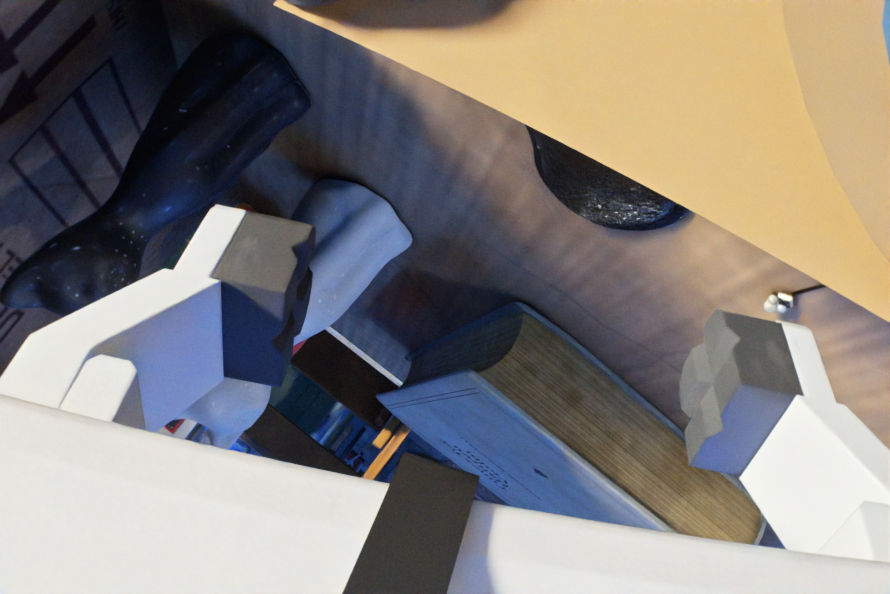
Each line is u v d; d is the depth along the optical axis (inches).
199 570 2.23
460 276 12.03
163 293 3.57
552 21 3.57
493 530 2.54
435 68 3.52
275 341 4.01
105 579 2.15
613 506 11.67
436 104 8.18
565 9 3.59
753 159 3.12
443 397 12.91
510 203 8.98
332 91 9.51
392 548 2.31
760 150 3.14
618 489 10.88
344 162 11.21
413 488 2.57
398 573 2.23
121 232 9.19
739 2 3.50
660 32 3.47
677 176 3.13
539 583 2.40
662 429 11.34
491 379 10.81
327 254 11.11
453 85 3.46
